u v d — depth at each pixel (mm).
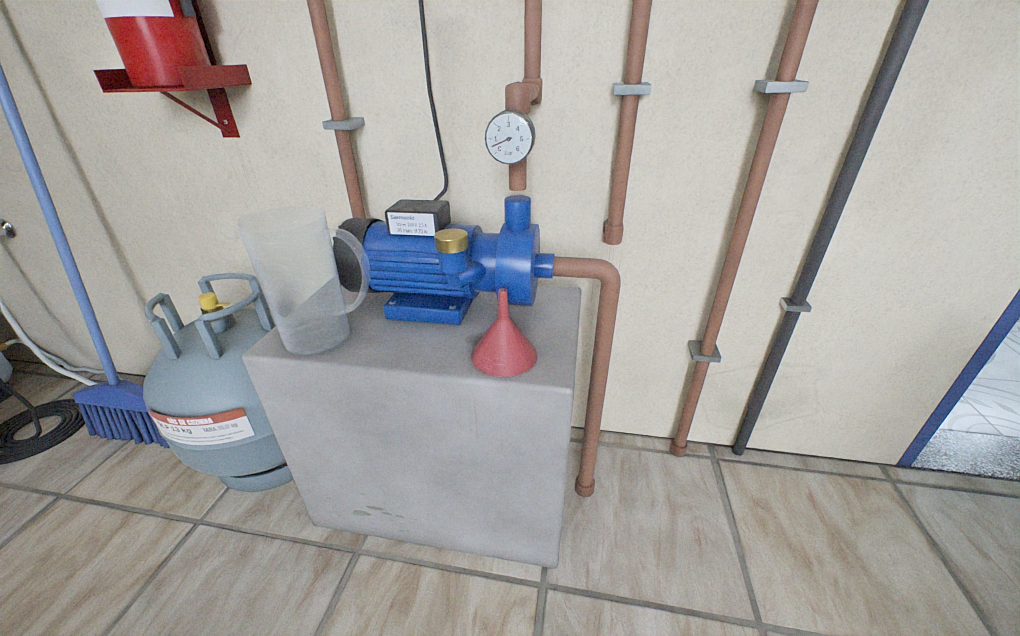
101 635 782
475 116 806
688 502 973
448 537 865
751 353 957
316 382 695
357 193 878
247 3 779
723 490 1000
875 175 734
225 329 911
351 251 717
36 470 1103
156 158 984
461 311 749
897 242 782
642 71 680
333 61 759
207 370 849
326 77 766
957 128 679
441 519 835
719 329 883
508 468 716
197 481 1059
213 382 846
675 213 830
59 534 950
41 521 978
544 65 741
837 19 639
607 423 1149
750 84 700
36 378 1429
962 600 788
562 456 676
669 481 1021
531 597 813
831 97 689
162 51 722
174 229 1082
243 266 1103
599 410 853
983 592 798
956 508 942
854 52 655
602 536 911
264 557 893
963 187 719
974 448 1076
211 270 1130
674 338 974
